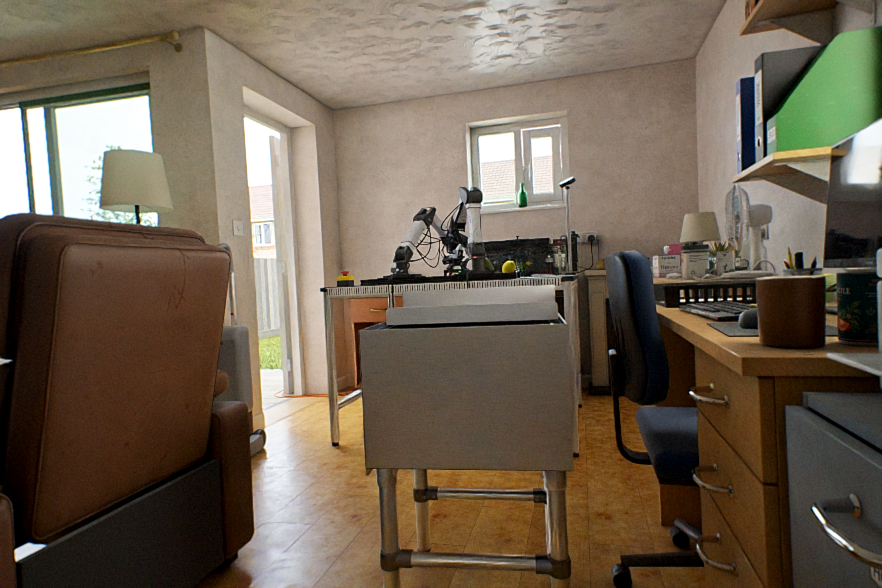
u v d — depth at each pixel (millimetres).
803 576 623
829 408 579
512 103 3944
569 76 3821
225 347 2684
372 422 1208
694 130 3639
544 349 1139
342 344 4321
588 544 1672
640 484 2115
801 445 606
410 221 4188
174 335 1300
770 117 1564
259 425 3174
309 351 4110
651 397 1228
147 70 3036
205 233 2926
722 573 929
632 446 2566
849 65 1446
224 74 3011
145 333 1213
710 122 3267
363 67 3480
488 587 1469
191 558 1439
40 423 1033
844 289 730
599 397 3575
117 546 1221
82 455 1115
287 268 4078
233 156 3053
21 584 1024
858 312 716
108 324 1115
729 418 830
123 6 2640
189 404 1402
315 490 2208
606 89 3772
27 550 1843
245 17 2783
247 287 3128
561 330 1132
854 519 496
